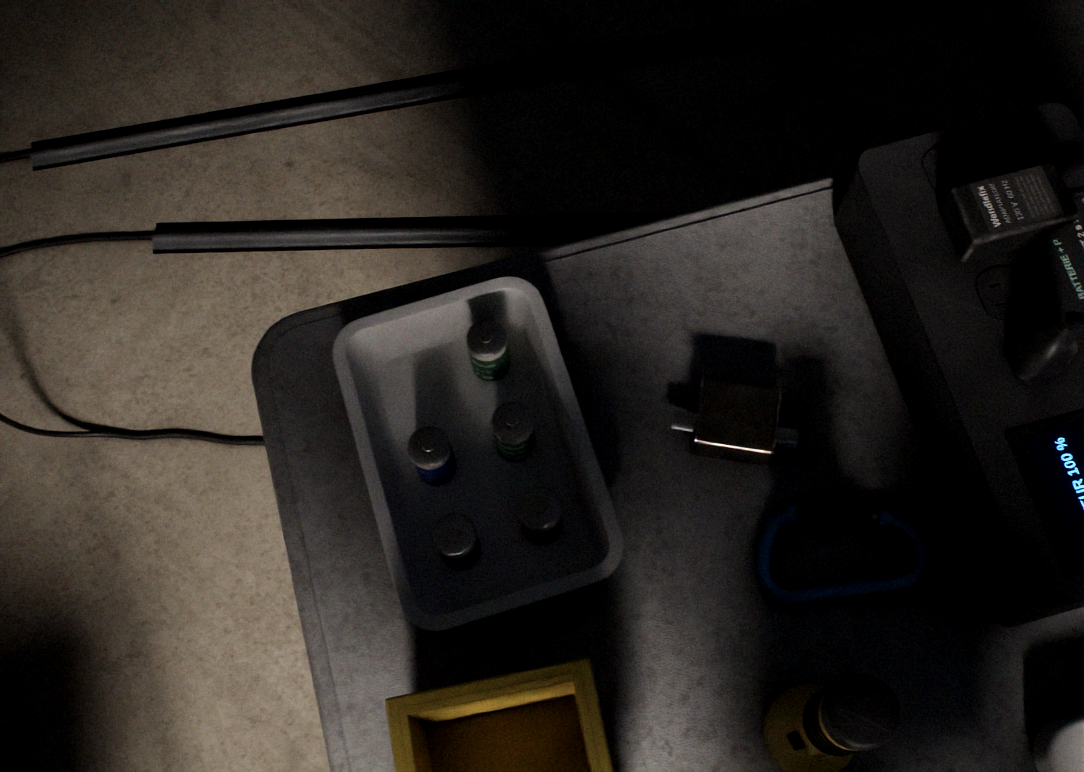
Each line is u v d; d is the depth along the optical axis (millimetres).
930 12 1770
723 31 1768
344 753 730
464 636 750
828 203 844
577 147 1711
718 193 1680
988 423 697
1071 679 732
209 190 1703
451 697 651
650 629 749
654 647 745
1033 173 714
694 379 803
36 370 1618
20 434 1588
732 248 835
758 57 1753
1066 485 682
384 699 739
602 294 826
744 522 770
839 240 835
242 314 1637
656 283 827
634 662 742
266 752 1444
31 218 1695
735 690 735
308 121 1736
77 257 1673
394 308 788
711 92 1735
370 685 742
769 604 752
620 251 836
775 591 744
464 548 716
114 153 1726
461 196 1689
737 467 782
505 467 782
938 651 740
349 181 1702
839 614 749
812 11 1776
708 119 1720
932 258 733
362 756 728
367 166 1709
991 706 728
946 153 756
